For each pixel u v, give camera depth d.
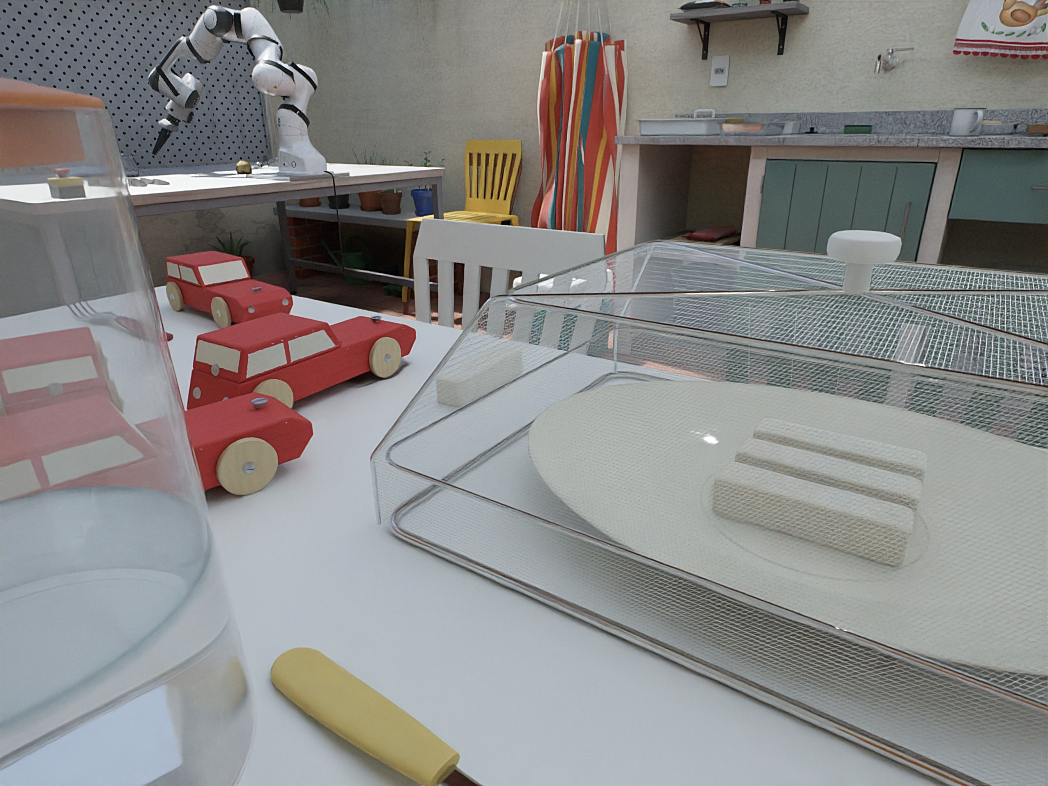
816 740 0.240
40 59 2.775
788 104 2.716
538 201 3.415
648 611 0.304
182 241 3.951
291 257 3.884
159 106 3.188
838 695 0.237
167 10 3.117
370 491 0.405
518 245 1.027
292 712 0.253
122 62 3.012
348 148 4.217
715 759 0.233
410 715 0.241
